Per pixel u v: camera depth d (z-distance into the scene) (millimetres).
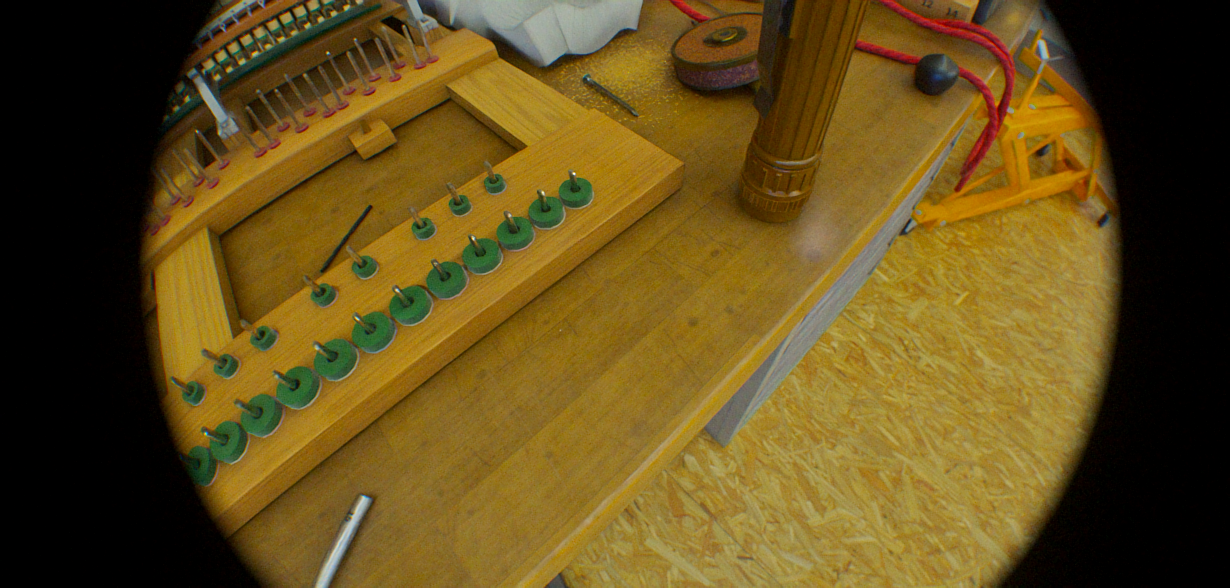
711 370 226
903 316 1211
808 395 1097
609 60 419
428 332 221
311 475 201
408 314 220
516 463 203
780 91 214
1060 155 1441
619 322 246
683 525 939
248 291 275
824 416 1062
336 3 362
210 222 294
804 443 1027
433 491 196
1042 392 1034
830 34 182
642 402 218
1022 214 1411
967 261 1308
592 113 326
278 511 190
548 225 256
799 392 1103
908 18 417
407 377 215
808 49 190
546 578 194
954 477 942
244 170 305
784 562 877
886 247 1119
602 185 278
